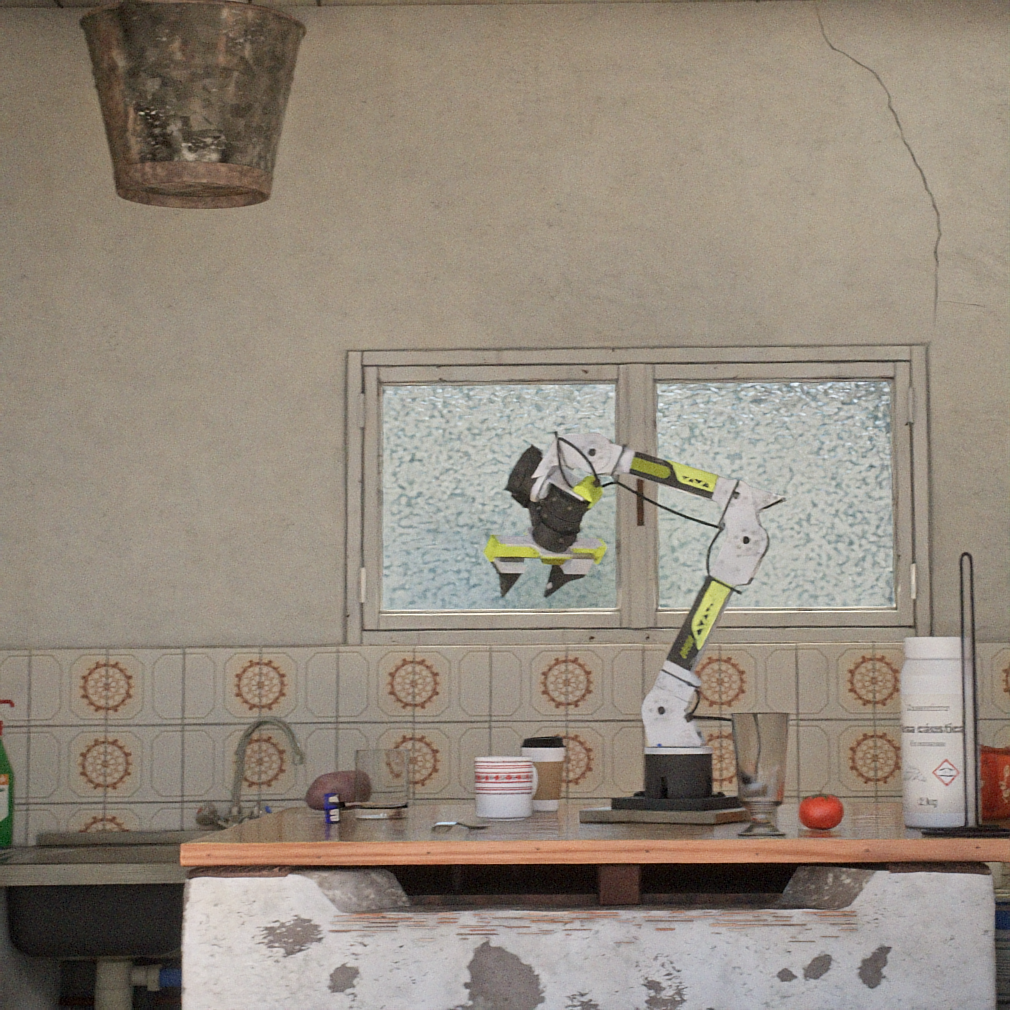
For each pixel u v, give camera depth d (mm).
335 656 5288
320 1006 3112
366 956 3117
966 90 5377
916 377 5317
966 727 3399
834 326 5338
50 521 5339
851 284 5345
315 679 5285
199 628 5311
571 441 3668
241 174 3950
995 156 5363
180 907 4764
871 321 5337
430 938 3116
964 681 3274
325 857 3184
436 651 5284
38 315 5379
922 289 5340
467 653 5282
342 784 3897
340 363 5355
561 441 3670
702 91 5390
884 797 5236
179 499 5337
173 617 5315
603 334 5348
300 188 5391
